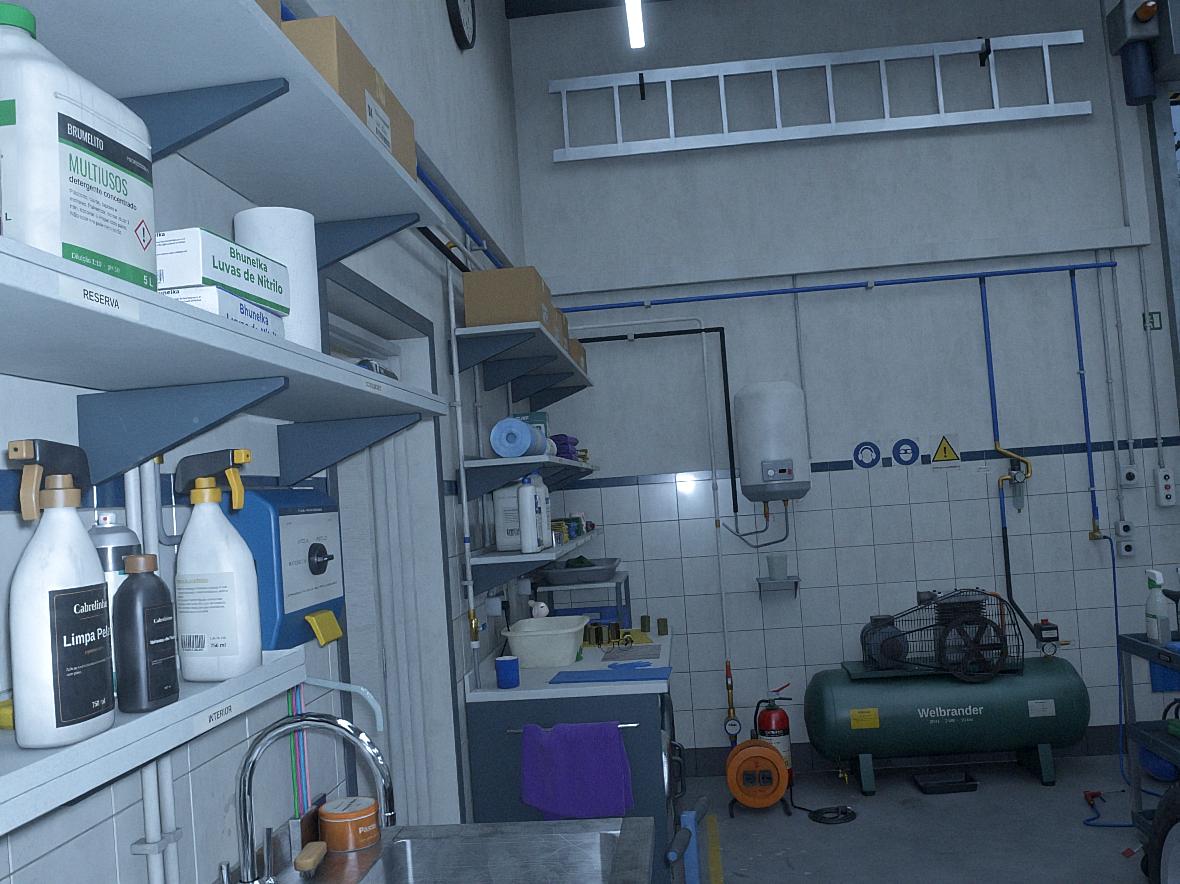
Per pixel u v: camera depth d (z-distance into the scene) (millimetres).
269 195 1686
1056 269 4965
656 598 5172
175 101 1241
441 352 3246
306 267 1368
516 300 3293
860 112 5160
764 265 5119
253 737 1671
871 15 5172
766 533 5130
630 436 5215
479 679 3261
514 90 5342
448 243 3317
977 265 5075
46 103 842
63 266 733
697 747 5124
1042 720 4524
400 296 2801
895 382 5094
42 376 1078
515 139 5272
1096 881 3453
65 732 825
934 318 5087
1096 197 5029
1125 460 4970
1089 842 3815
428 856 1826
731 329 5184
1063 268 4961
